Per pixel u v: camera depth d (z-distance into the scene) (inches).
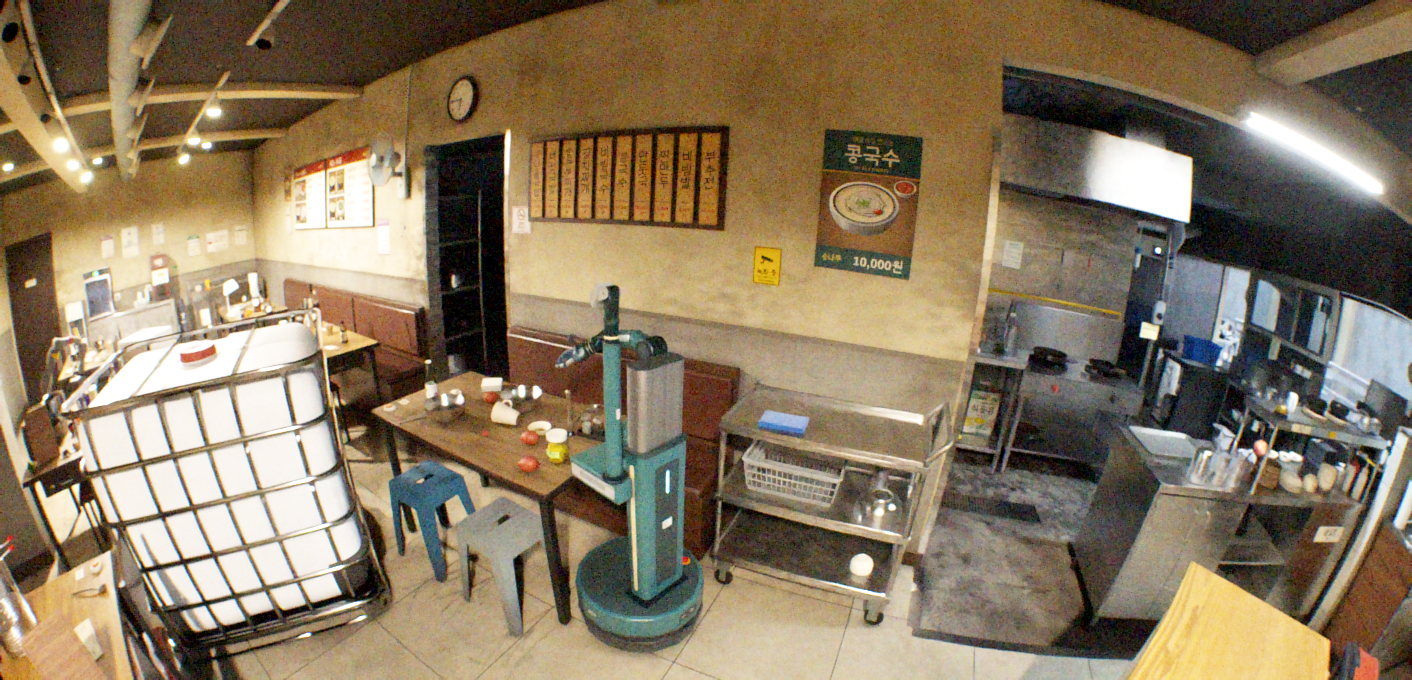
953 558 89.34
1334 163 29.95
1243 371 107.24
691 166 87.25
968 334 75.06
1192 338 131.17
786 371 89.93
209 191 166.39
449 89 108.79
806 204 81.25
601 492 61.59
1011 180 97.58
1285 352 84.80
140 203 124.05
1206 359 122.71
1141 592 56.18
